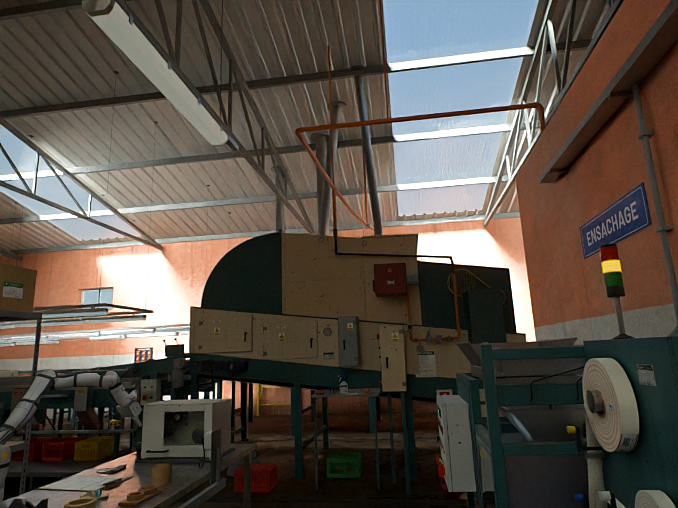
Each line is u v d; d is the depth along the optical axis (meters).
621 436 1.325
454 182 9.873
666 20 1.633
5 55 6.737
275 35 6.445
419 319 5.699
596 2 6.004
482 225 11.570
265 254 6.207
